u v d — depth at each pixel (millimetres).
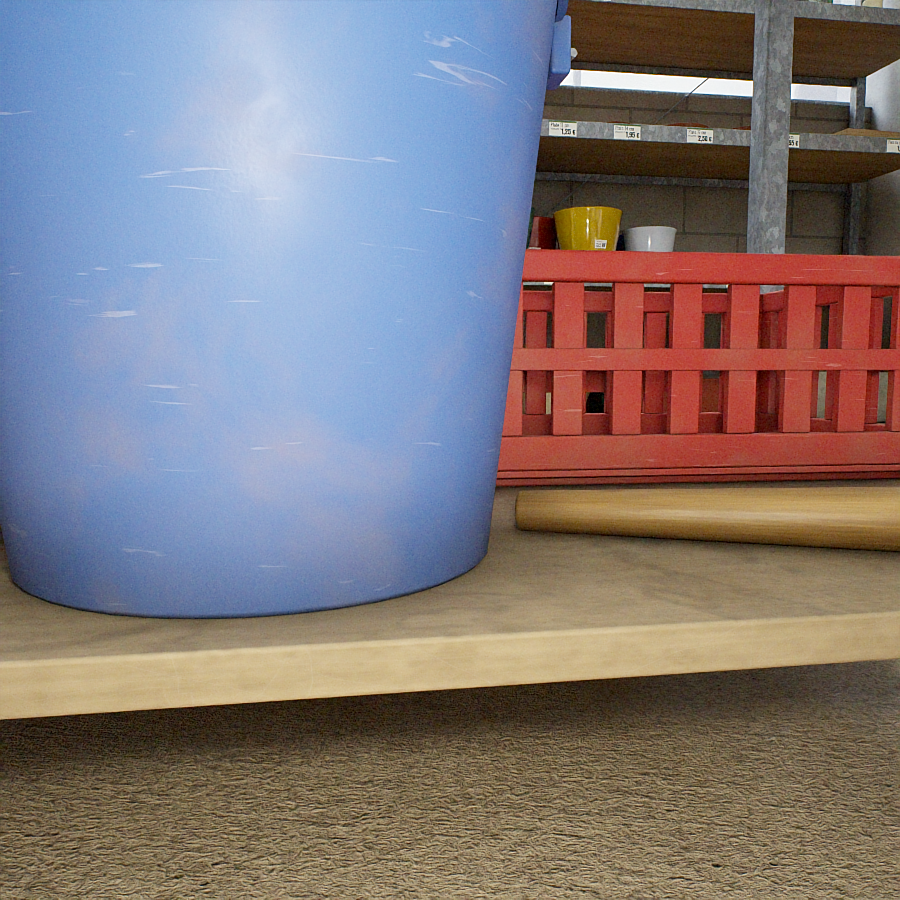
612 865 463
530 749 605
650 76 2756
